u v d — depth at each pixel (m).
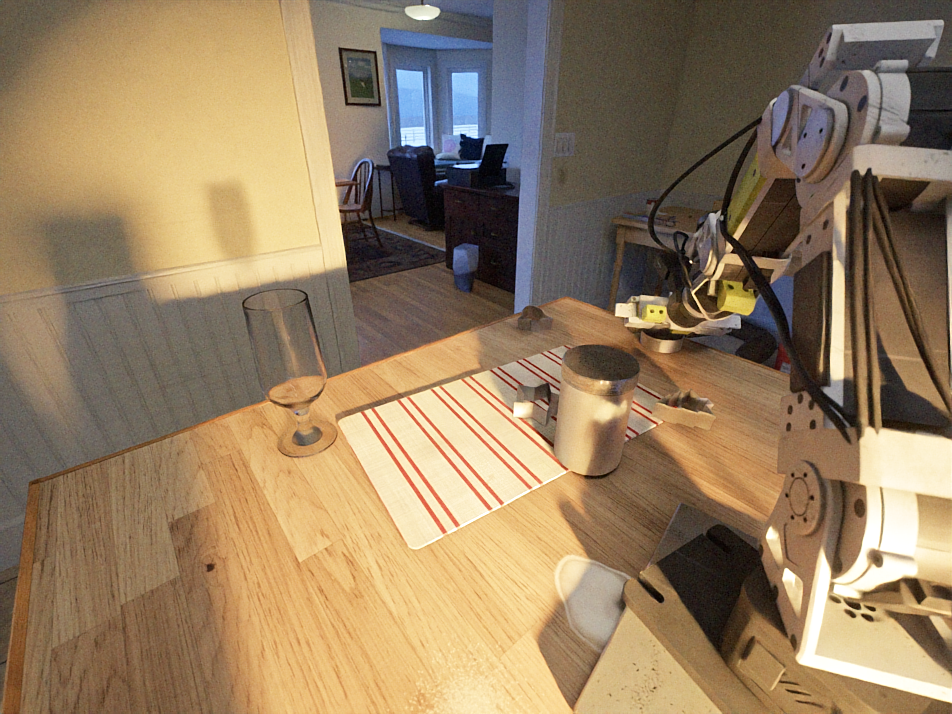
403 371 0.679
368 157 6.046
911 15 1.935
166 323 1.420
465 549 0.396
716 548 0.371
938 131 0.237
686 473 0.482
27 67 1.045
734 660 0.284
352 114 5.704
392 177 5.944
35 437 1.310
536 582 0.367
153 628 0.334
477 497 0.447
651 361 0.709
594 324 0.839
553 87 2.083
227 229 1.438
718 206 2.575
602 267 2.932
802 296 0.280
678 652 0.298
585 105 2.280
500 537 0.407
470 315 3.194
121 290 1.309
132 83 1.170
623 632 0.319
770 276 0.483
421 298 3.503
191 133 1.287
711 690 0.279
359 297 3.522
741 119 2.544
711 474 0.481
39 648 0.321
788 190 0.388
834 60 0.300
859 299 0.218
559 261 2.608
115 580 0.369
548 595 0.357
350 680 0.303
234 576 0.372
